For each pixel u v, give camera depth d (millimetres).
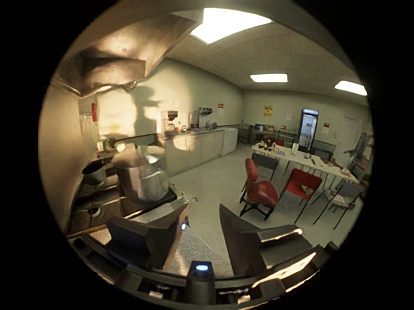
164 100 2024
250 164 1064
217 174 2264
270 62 1550
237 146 4320
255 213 1211
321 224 665
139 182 353
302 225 802
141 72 863
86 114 676
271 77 2296
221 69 2414
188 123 2661
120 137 1550
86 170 425
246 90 4309
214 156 3010
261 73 2234
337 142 1884
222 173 2306
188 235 293
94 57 422
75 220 173
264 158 1352
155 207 412
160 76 1773
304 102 2631
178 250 230
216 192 1700
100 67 520
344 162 1727
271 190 1034
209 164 2714
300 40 623
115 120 1407
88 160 659
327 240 406
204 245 257
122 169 316
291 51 945
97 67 496
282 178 1994
